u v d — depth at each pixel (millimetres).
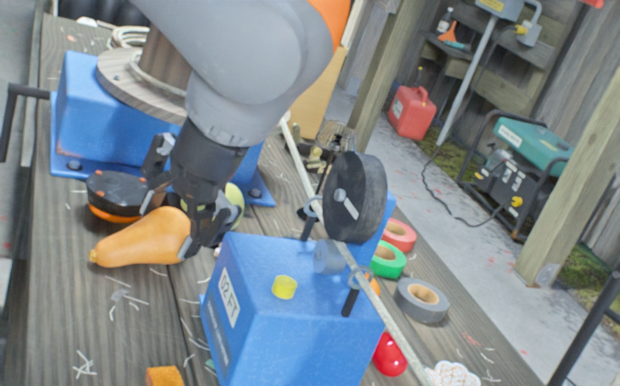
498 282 3043
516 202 3492
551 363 2561
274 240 733
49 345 636
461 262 3099
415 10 1270
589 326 1386
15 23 3951
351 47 5065
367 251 685
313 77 645
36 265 735
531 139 3576
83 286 731
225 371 652
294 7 595
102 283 746
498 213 3729
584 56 3975
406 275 1011
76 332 664
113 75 991
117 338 676
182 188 765
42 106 1104
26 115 2175
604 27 3874
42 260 746
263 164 1204
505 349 917
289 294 638
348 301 636
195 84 671
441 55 4948
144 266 802
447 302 938
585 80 3941
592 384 2526
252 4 570
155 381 619
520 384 852
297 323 626
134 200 854
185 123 715
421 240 1144
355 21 6236
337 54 1340
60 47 1389
